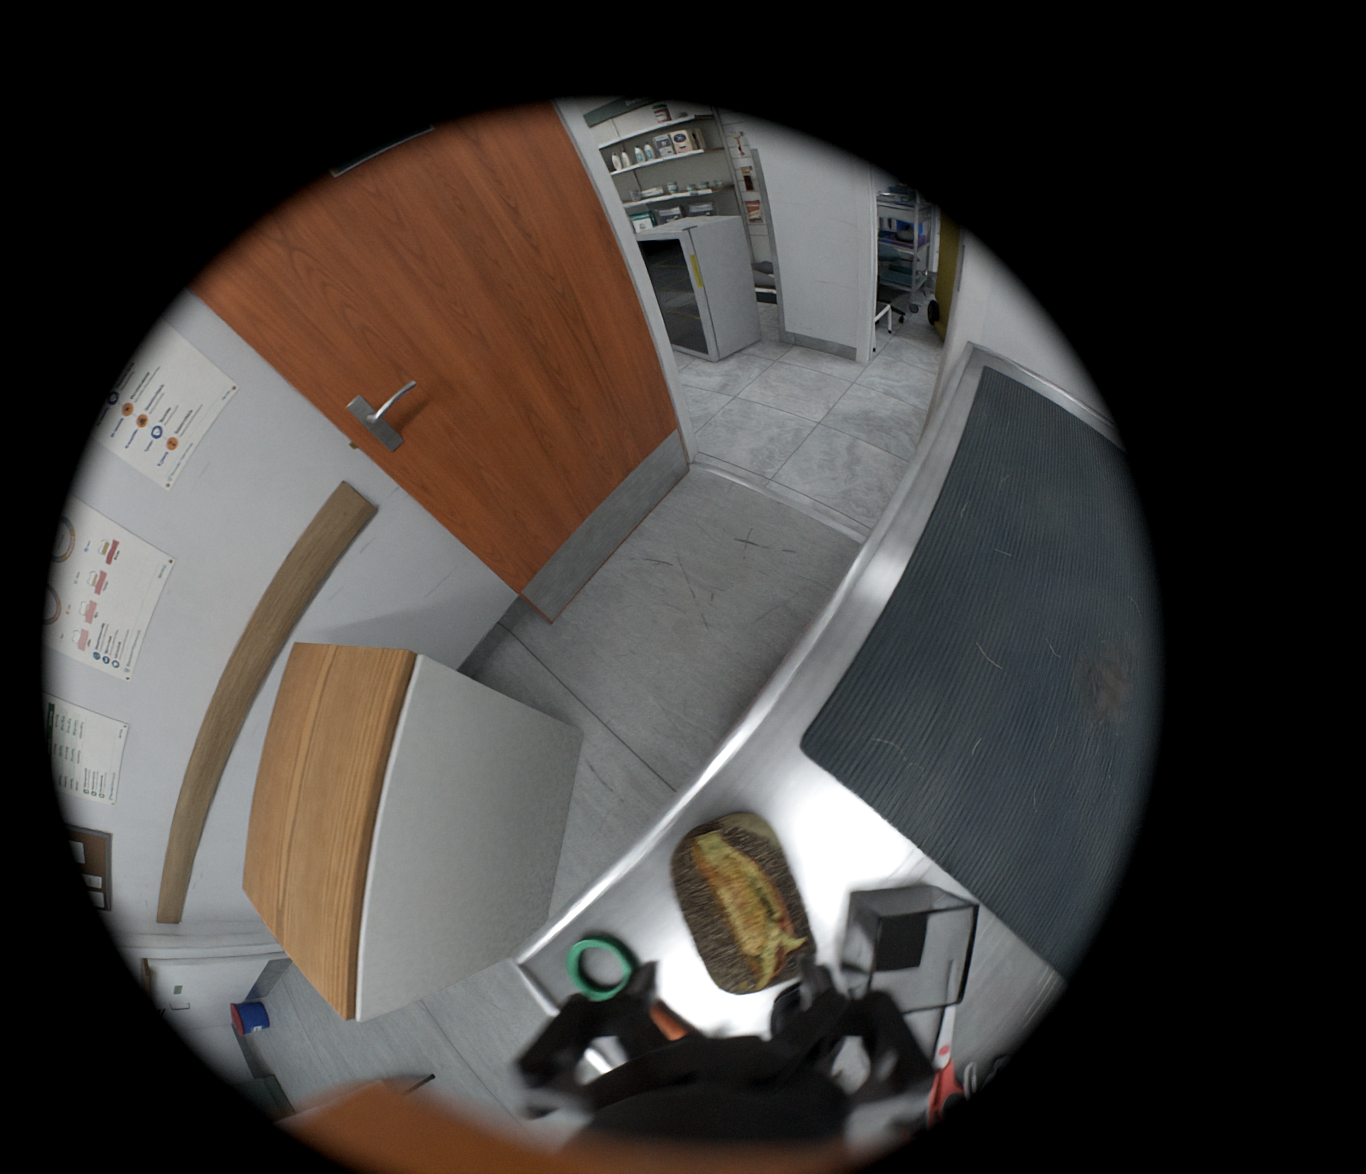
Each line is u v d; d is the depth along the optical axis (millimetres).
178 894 804
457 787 736
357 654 696
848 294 1134
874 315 1165
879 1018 75
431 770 668
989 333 293
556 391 907
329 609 961
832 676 301
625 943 283
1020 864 170
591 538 1383
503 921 881
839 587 317
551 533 1234
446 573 1209
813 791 276
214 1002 1002
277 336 376
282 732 744
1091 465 203
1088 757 160
